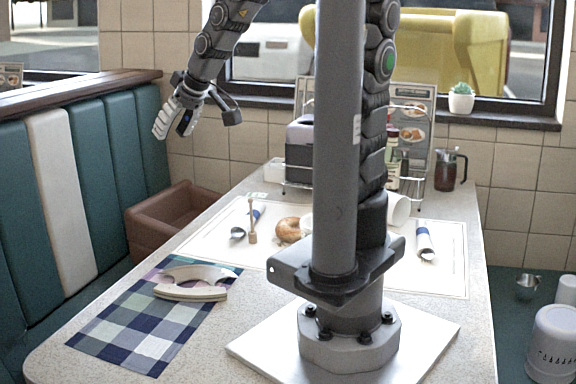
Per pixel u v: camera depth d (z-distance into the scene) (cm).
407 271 91.8
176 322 71.5
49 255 108.4
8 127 97.2
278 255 59.3
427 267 93.4
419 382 60.1
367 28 54.9
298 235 100.7
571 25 132.6
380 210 60.4
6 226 94.9
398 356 65.1
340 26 45.6
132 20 163.9
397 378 60.4
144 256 133.5
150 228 129.9
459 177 149.8
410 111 140.6
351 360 60.6
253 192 130.2
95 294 119.8
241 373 61.5
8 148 96.6
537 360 93.1
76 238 119.2
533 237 148.5
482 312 77.8
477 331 72.5
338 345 61.2
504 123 141.4
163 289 77.9
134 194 147.0
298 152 126.0
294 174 127.7
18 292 97.2
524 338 109.9
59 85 123.6
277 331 70.0
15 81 175.6
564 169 141.7
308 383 59.0
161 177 162.9
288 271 56.4
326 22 45.9
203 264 89.0
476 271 91.8
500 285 135.6
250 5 66.7
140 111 150.5
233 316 74.9
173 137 170.2
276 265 57.5
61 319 106.2
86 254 122.9
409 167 141.4
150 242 131.2
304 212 118.7
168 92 166.7
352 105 47.9
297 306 77.1
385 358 62.9
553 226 146.2
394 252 59.8
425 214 119.8
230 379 60.0
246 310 76.9
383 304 71.3
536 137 141.7
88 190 125.1
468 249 101.2
